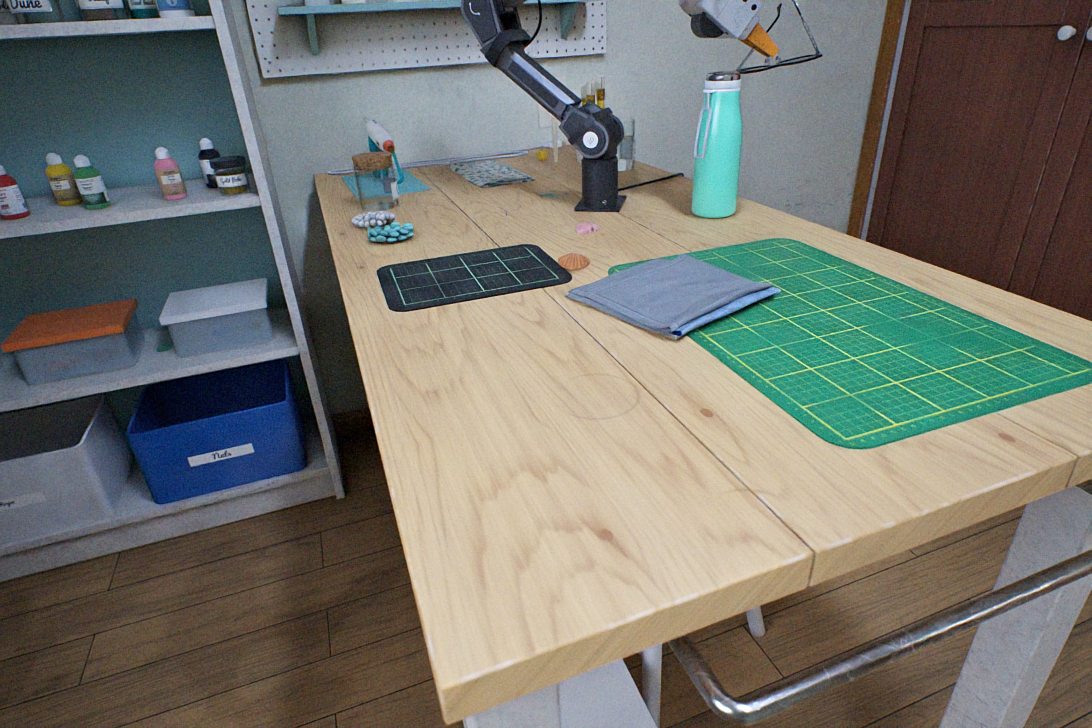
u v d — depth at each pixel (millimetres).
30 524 1386
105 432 1498
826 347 627
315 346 1732
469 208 1175
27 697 1166
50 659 1236
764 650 1175
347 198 1291
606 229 1018
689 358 626
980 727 794
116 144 1367
